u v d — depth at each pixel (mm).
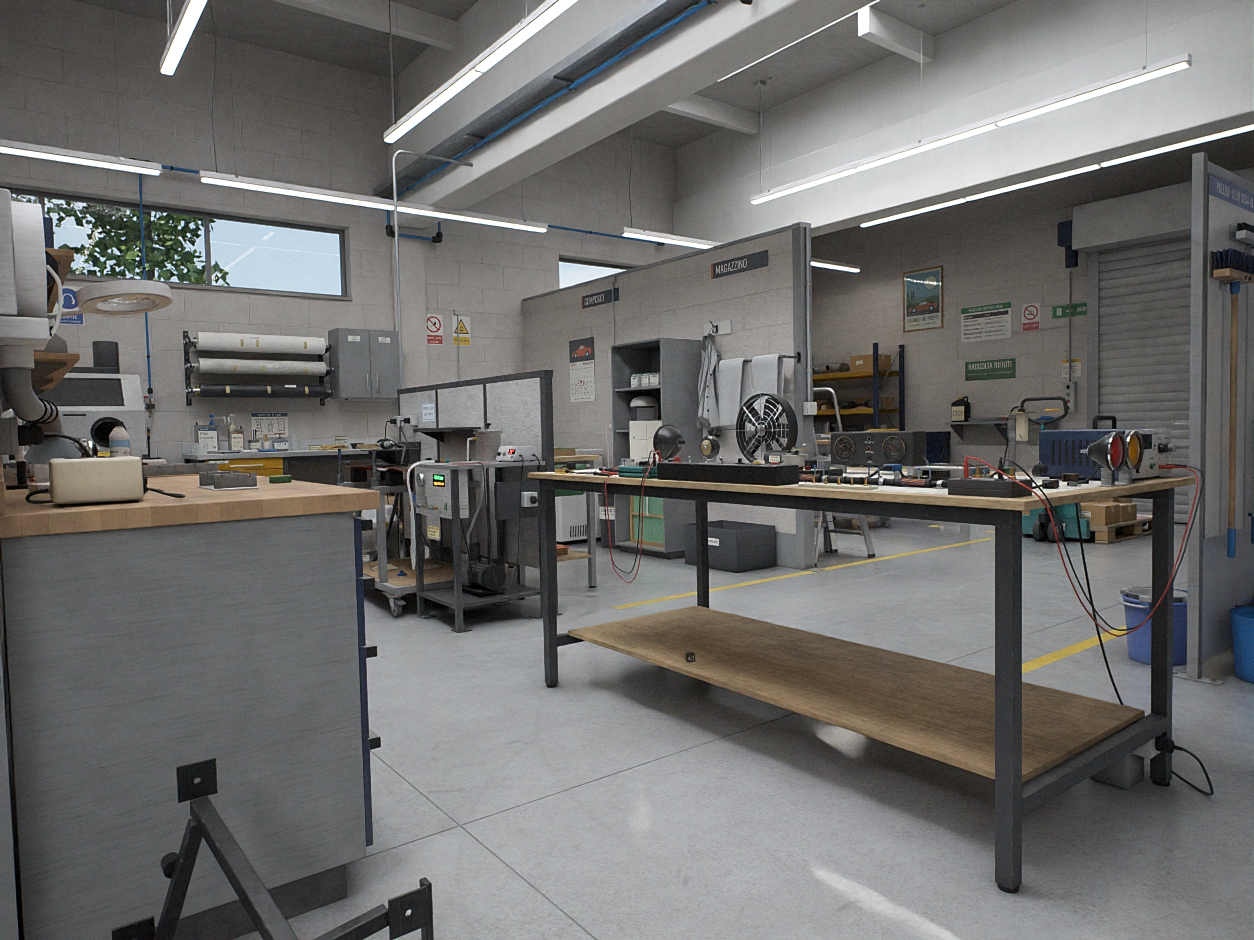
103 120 6430
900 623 4210
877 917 1709
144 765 1576
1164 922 1670
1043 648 3691
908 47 6986
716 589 5194
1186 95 5642
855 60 7640
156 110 6645
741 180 9004
